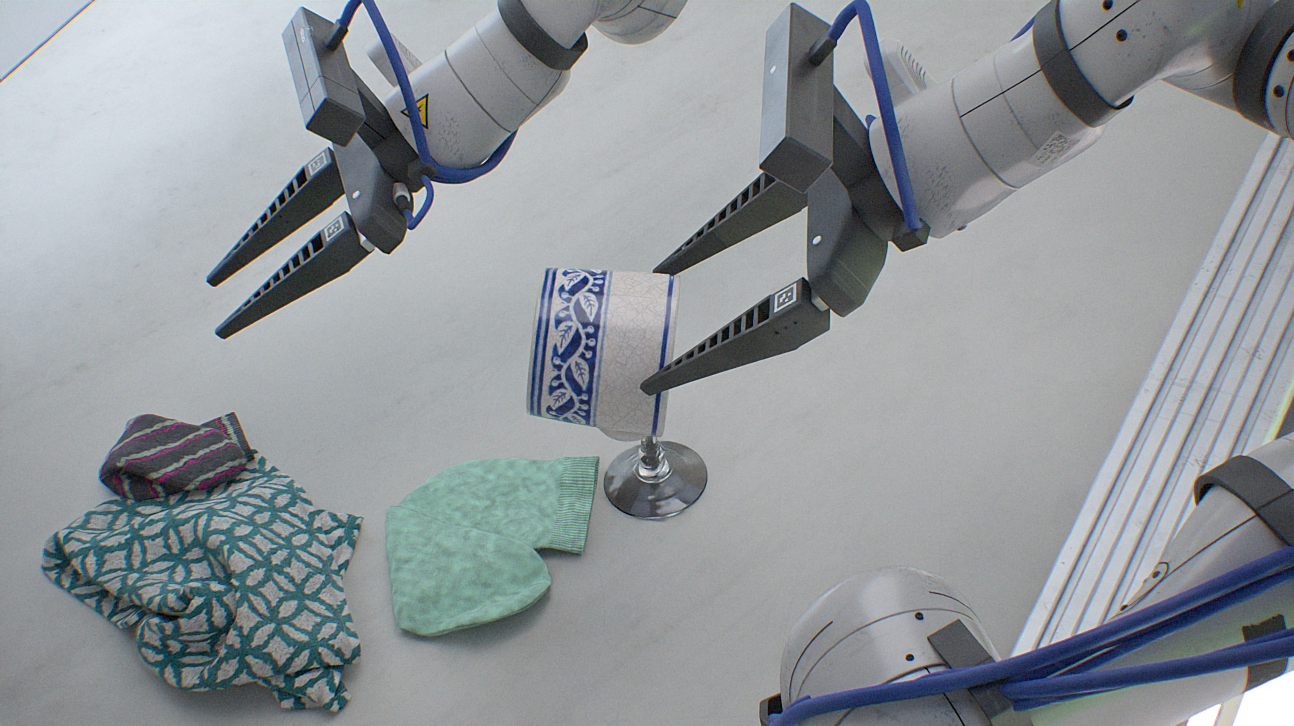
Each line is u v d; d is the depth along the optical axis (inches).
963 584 53.68
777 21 45.15
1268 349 56.76
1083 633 32.89
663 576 55.04
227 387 62.32
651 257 64.32
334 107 50.89
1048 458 56.45
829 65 44.17
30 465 60.91
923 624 34.82
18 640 56.15
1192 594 32.93
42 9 76.19
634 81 70.96
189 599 53.25
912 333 60.54
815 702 34.47
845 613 35.24
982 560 54.18
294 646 52.92
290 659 52.74
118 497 59.31
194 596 52.61
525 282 64.17
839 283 43.85
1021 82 42.13
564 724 51.98
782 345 44.76
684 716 51.72
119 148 71.55
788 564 54.83
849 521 55.65
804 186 42.23
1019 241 62.84
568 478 57.39
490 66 52.94
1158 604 32.90
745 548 55.40
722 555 55.32
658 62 71.58
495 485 57.73
